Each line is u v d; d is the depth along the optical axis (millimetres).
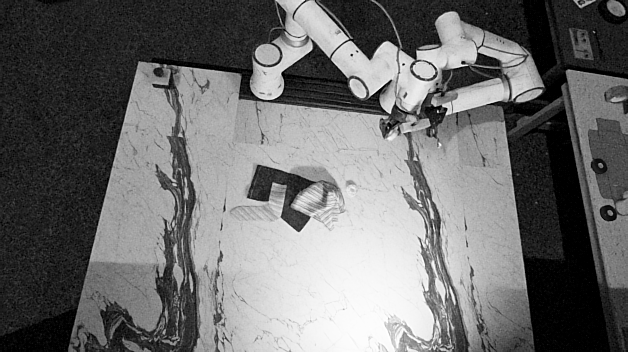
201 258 1335
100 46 2492
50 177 2168
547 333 2313
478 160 1651
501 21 3113
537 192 2626
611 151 1946
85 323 1212
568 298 2410
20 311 1926
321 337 1312
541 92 1356
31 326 1913
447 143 1655
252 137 1517
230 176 1450
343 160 1548
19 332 1896
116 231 1319
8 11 2470
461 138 1675
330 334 1319
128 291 1263
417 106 1052
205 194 1412
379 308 1375
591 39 2202
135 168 1402
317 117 1594
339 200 1446
